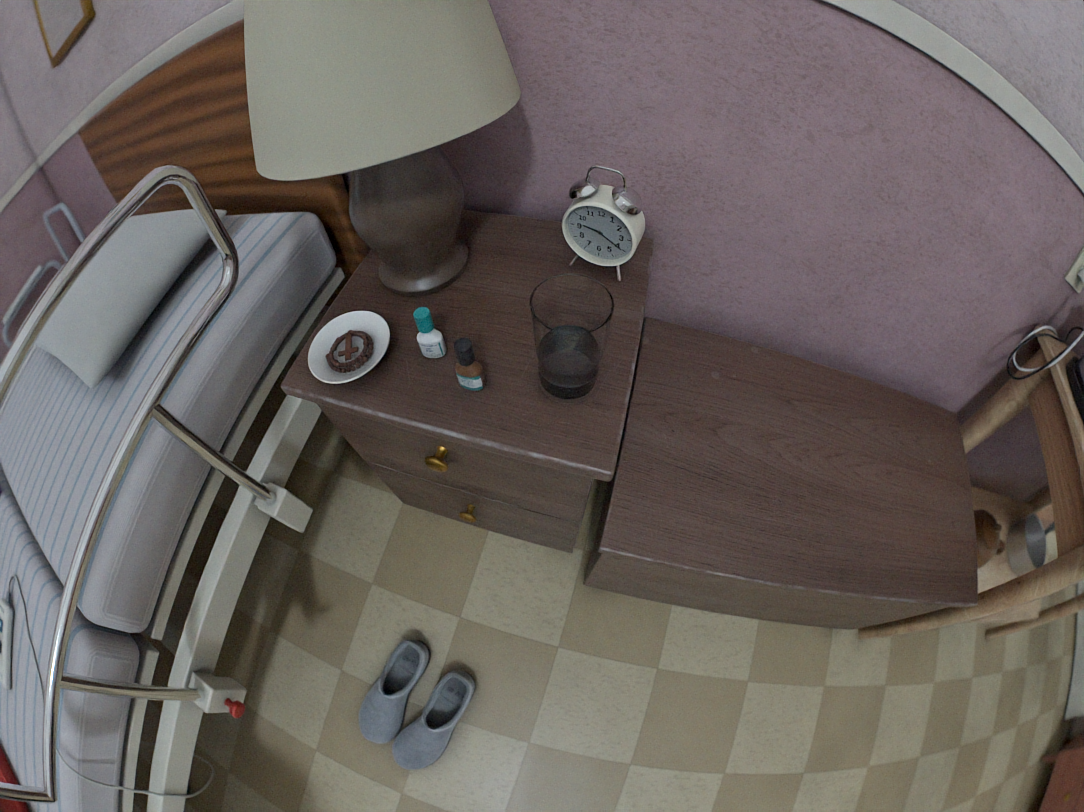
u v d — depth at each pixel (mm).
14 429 433
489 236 600
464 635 866
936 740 549
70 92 400
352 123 266
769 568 480
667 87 402
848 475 533
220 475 548
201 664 470
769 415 591
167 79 405
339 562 952
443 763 714
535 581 924
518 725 760
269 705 758
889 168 355
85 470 383
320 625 872
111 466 295
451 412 453
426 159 406
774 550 491
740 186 482
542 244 585
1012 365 450
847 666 742
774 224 508
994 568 570
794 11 256
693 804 630
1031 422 506
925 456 534
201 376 476
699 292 666
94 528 267
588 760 712
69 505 355
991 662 607
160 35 353
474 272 561
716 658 806
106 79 406
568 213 483
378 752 721
